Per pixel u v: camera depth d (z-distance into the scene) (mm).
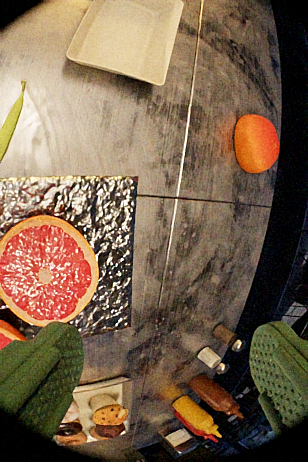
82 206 252
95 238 271
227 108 336
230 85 328
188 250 361
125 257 301
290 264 3004
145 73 235
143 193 292
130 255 304
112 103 238
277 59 394
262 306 2798
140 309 338
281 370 51
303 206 2795
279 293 3069
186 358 456
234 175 380
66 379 62
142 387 405
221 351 545
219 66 306
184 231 347
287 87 2011
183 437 526
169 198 318
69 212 245
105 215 271
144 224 305
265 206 470
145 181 290
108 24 196
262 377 63
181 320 401
